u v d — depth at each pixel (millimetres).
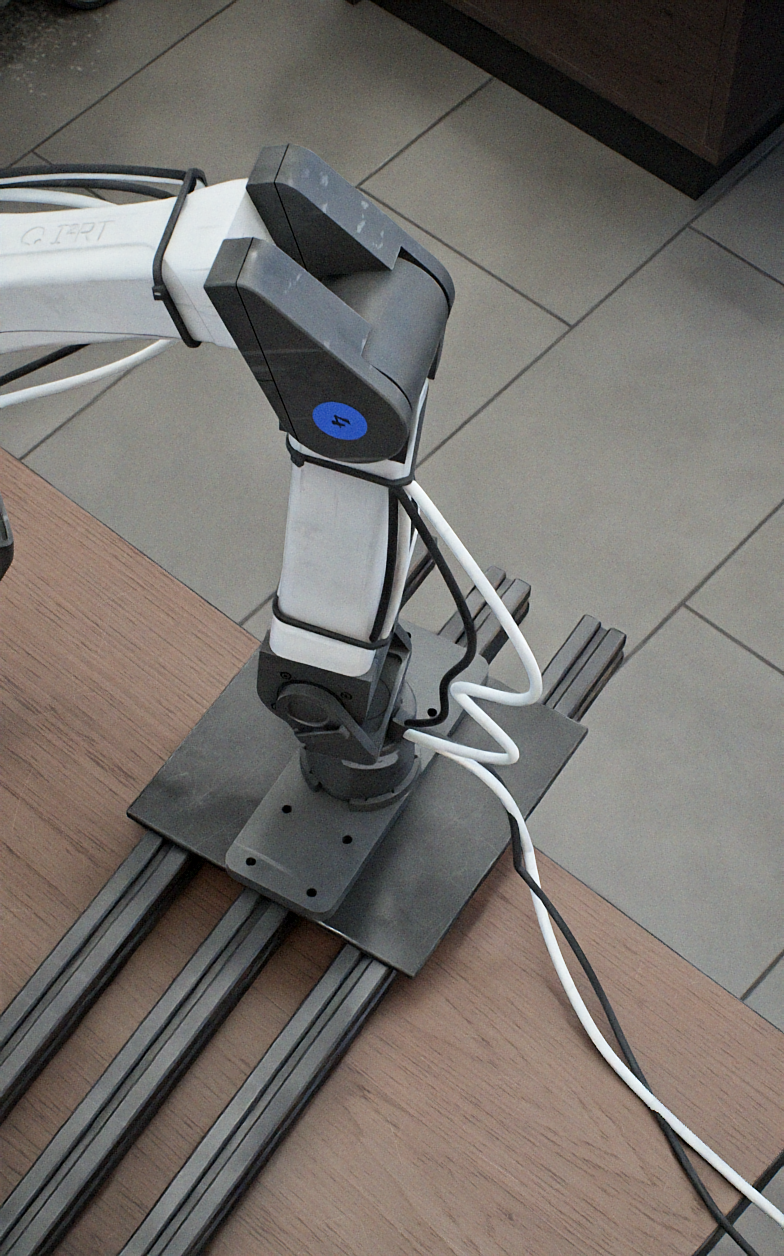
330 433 1213
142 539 2617
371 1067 1473
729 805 2459
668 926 2385
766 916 2393
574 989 1481
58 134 2931
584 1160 1444
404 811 1525
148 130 2937
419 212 2875
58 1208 1389
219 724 1556
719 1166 1437
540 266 2835
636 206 2888
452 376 2745
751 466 2687
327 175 1197
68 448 2679
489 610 1620
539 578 2601
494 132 2947
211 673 1620
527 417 2716
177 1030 1450
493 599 1271
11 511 1686
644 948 1519
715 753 2491
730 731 2505
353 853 1497
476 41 2977
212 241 1175
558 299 2808
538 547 2622
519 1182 1436
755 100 2779
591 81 2851
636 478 2674
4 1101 1434
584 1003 1498
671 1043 1485
